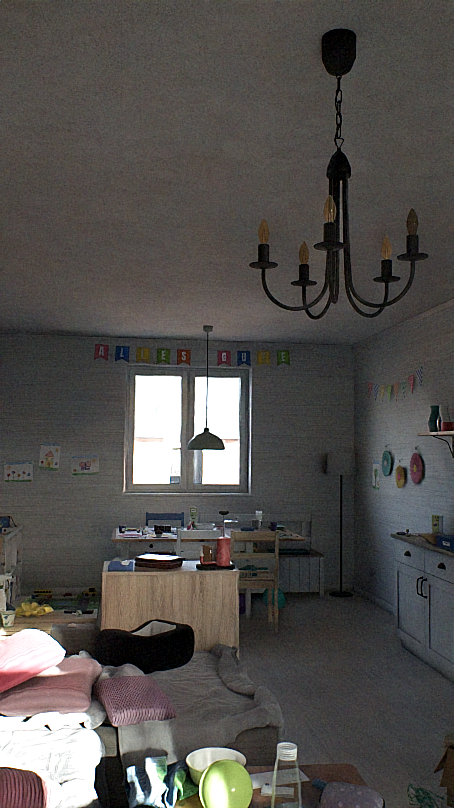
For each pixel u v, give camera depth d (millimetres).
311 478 8163
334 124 2736
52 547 7706
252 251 4482
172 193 3491
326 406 8247
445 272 4938
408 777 3444
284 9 2029
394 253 4487
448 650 4845
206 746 2869
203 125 2759
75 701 2918
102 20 2092
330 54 2127
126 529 7250
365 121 2708
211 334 7673
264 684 4801
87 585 7730
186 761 2361
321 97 2530
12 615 4005
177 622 4101
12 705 2896
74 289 5605
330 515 8164
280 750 2069
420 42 2183
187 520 7931
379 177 3256
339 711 4315
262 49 2233
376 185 3353
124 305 6198
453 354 5803
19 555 7421
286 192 3458
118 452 7876
